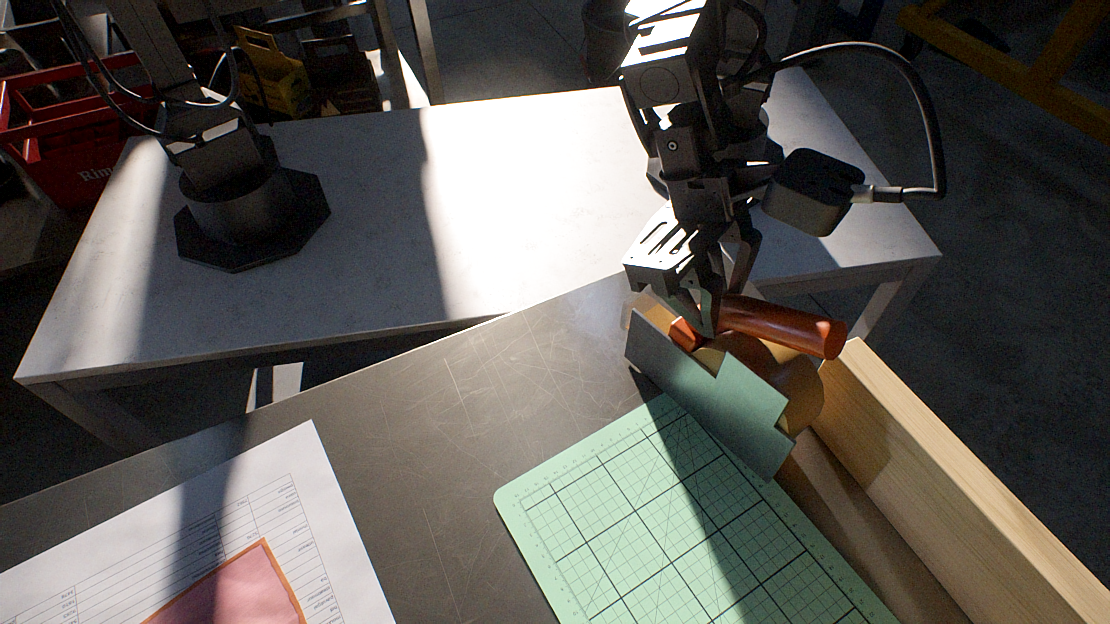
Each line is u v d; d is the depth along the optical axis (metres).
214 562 0.496
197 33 2.078
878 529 0.500
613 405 0.577
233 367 0.751
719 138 0.398
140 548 0.504
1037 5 2.645
